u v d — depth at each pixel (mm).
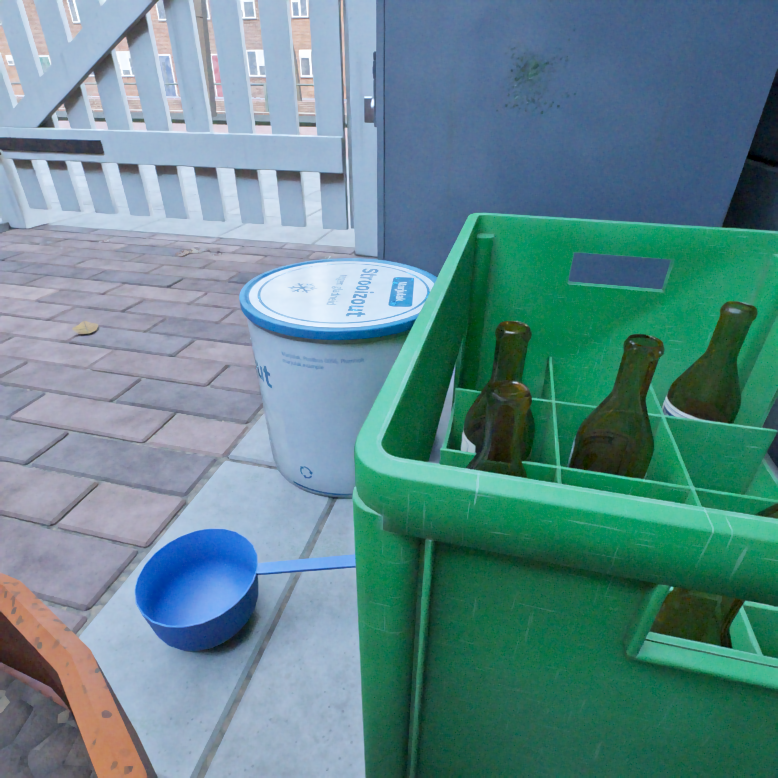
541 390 557
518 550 154
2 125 1328
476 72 576
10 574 434
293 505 512
